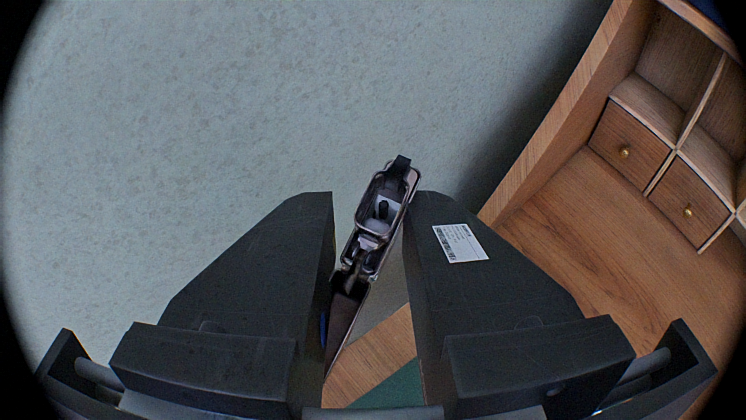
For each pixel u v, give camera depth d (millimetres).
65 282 166
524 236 405
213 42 159
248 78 189
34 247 134
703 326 302
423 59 277
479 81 356
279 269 81
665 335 56
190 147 191
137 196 182
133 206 184
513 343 52
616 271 371
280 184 267
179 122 175
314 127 252
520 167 369
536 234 407
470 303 70
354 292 118
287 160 255
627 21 296
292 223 101
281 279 78
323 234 96
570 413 50
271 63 193
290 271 80
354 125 279
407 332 334
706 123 402
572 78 328
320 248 89
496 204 386
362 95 262
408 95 297
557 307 67
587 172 478
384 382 302
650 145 406
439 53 284
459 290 74
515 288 74
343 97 251
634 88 453
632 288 354
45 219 134
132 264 208
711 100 374
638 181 451
